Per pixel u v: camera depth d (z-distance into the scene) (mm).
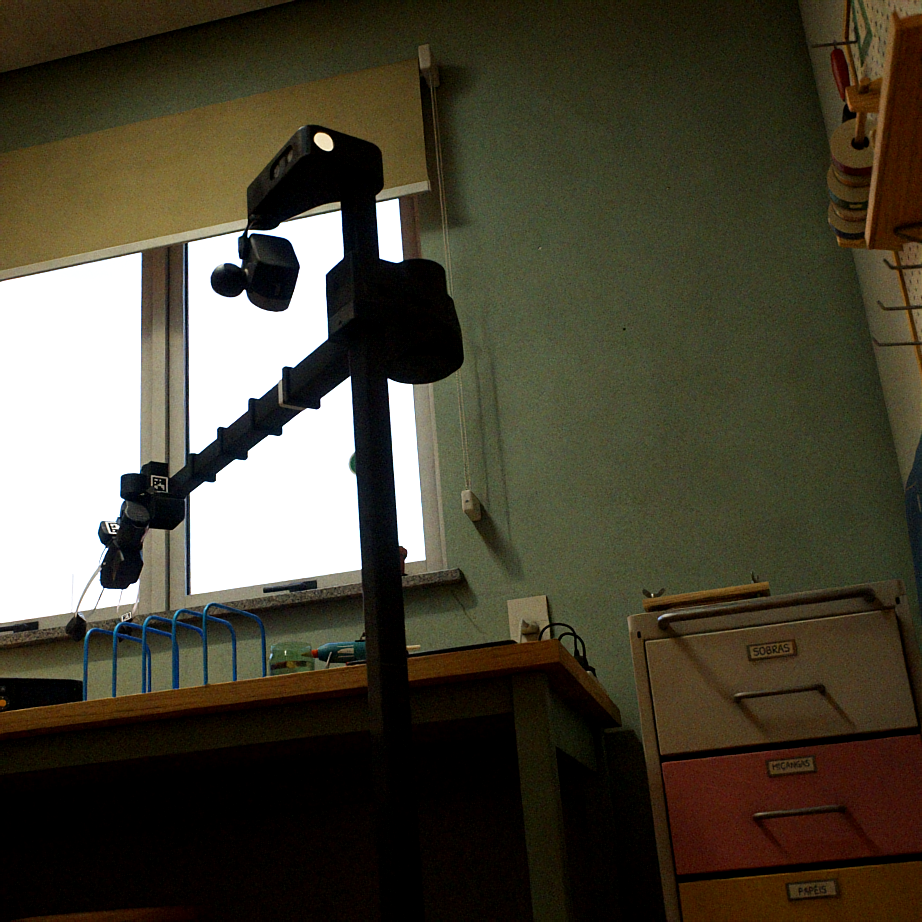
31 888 2422
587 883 2177
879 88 1453
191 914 1867
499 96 2748
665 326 2478
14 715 1789
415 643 2393
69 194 2863
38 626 2704
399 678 1443
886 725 1628
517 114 2722
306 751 2198
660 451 2397
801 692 1667
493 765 2214
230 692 1721
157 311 2875
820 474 2308
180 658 2501
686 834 1645
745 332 2433
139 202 2807
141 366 2857
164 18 2952
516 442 2475
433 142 2751
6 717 1791
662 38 2694
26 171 2918
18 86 3103
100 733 1799
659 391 2437
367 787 2256
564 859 1593
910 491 1590
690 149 2591
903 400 2103
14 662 2589
